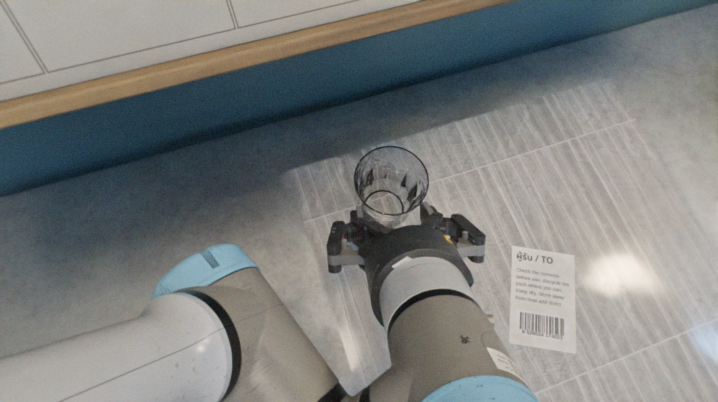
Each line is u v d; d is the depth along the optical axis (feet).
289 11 0.645
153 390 0.584
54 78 0.602
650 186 1.844
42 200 1.694
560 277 1.688
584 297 1.670
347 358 1.556
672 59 2.082
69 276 1.603
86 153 1.735
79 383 0.507
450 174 1.816
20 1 0.542
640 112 1.971
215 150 1.803
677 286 1.703
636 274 1.711
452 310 0.775
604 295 1.676
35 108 0.583
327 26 0.658
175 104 1.648
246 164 1.788
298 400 0.736
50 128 1.542
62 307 1.565
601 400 1.548
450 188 1.794
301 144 1.832
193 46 0.632
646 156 1.892
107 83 0.596
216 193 1.740
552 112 1.944
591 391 1.556
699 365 1.606
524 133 1.900
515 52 2.136
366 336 1.581
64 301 1.572
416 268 0.930
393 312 0.861
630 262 1.726
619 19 2.183
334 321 1.596
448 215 1.754
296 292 1.625
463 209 1.766
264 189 1.756
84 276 1.606
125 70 0.623
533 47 2.150
